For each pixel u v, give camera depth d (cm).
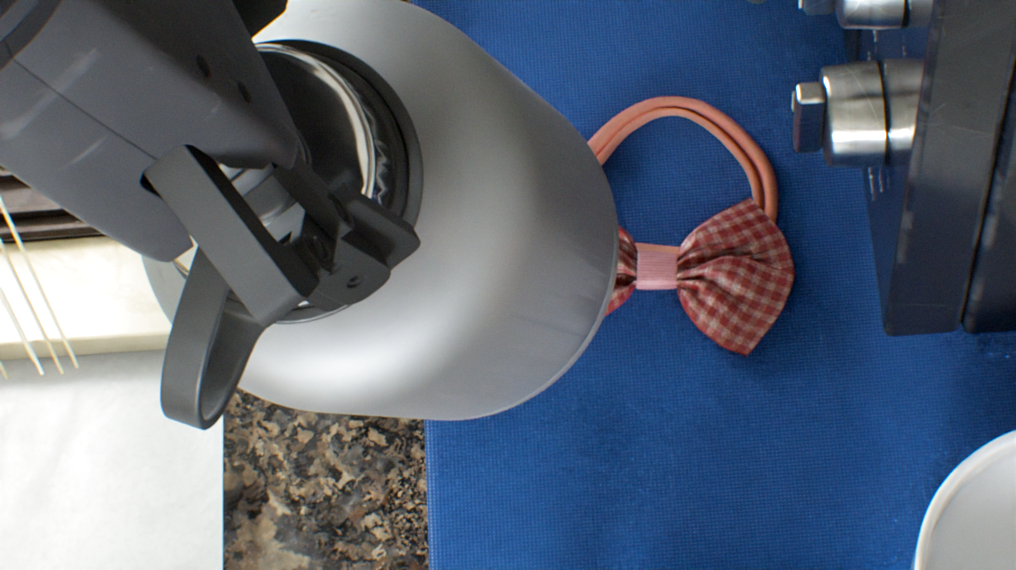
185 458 201.1
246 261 57.4
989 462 93.2
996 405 99.6
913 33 84.3
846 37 105.0
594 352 101.8
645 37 108.6
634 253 102.5
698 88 107.3
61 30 52.7
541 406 100.7
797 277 102.8
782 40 108.2
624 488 98.9
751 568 96.9
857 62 94.5
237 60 58.5
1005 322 98.2
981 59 81.6
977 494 95.2
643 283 101.8
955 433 99.1
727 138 105.4
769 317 101.1
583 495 98.9
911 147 87.1
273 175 60.5
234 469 100.5
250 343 69.1
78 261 206.7
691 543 97.5
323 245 60.1
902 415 99.6
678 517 98.1
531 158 73.5
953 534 95.2
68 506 199.7
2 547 198.4
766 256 102.2
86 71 53.6
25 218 208.7
